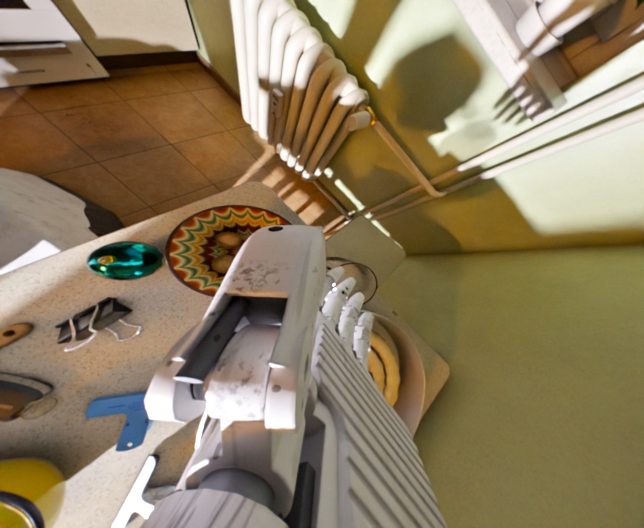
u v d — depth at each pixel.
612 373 0.269
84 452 0.181
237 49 0.593
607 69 0.303
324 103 0.529
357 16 0.458
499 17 0.291
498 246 0.662
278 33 0.473
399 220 0.909
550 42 0.301
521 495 0.220
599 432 0.231
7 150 0.704
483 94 0.415
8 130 0.714
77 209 0.601
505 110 0.410
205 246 0.227
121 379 0.199
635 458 0.205
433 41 0.406
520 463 0.241
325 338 0.056
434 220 0.766
